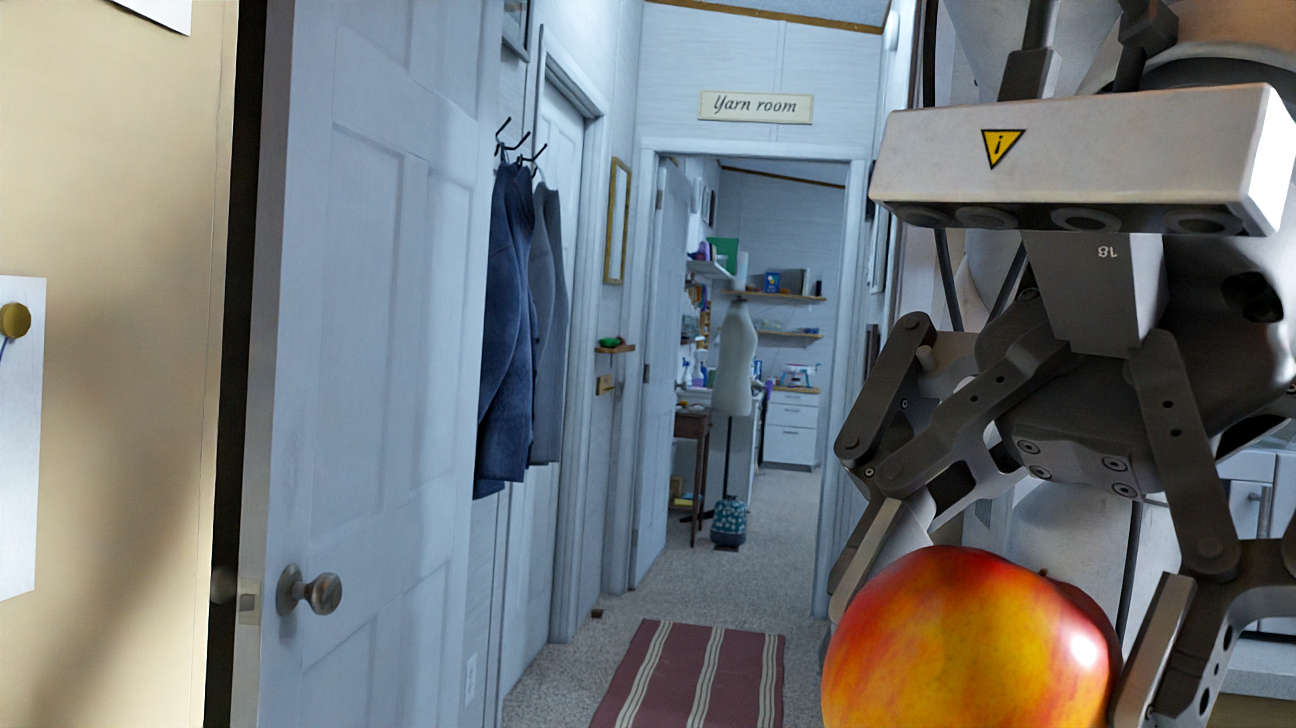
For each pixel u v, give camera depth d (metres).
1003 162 0.229
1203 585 0.217
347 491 1.378
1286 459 1.348
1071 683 0.202
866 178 4.198
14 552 0.272
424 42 1.533
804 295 8.712
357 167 1.325
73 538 0.298
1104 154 0.212
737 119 4.254
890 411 0.294
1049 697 0.200
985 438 0.744
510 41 2.373
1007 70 0.245
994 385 0.271
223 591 1.202
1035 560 0.740
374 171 1.384
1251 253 0.247
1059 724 0.200
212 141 0.352
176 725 0.359
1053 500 0.742
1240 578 0.214
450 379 1.808
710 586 4.708
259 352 1.140
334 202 1.270
